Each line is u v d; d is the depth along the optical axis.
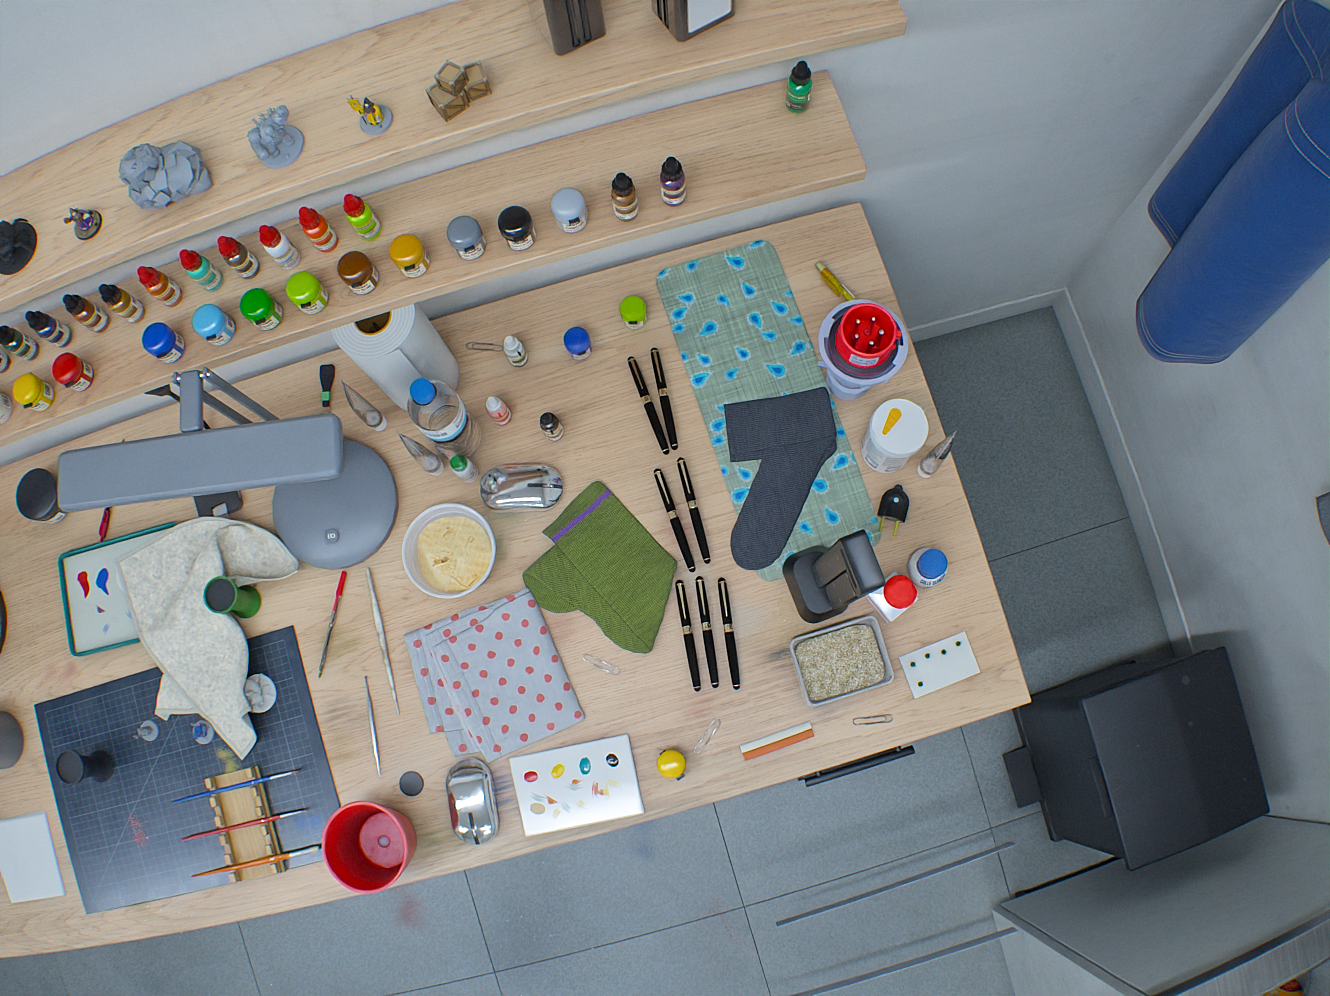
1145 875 1.721
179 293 1.055
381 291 1.059
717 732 1.304
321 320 1.055
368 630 1.335
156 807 1.292
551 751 1.296
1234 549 1.719
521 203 1.074
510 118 0.809
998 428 2.149
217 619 1.334
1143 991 1.193
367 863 1.264
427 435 1.261
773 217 1.435
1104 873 1.840
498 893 1.996
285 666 1.325
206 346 1.053
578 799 1.284
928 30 1.070
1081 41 1.159
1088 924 1.567
